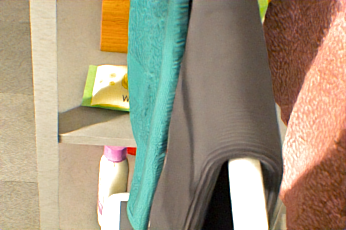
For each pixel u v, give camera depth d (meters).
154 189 0.450
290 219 0.374
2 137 1.732
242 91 0.193
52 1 0.896
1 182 1.642
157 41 0.378
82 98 1.144
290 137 0.367
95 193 1.505
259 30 0.217
